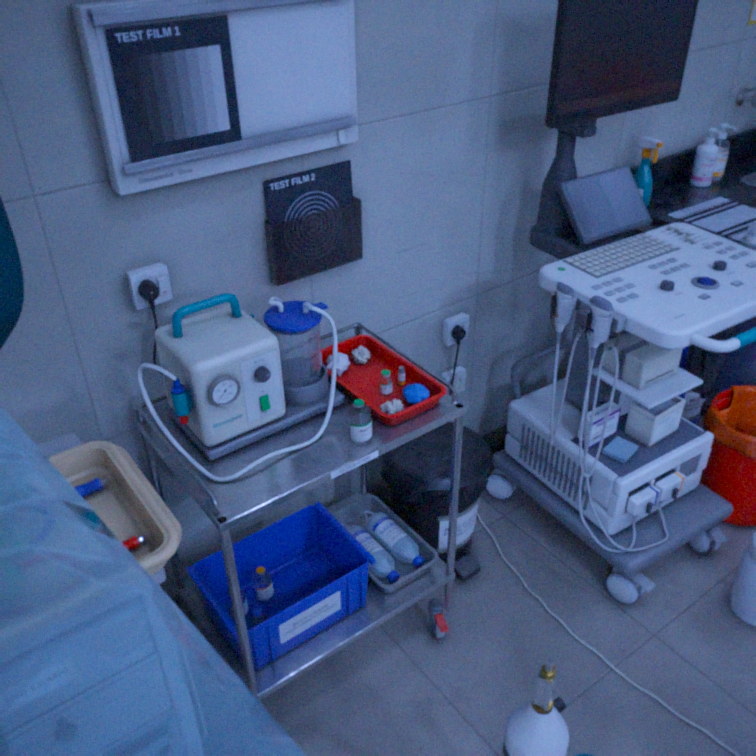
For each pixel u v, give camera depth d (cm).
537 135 220.6
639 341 211.9
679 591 226.2
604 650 209.5
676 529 222.1
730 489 240.5
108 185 151.9
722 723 191.3
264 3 147.8
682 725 191.0
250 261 180.2
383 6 171.3
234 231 174.0
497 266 236.1
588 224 205.0
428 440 221.3
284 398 166.1
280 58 156.5
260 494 147.3
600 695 198.2
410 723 192.4
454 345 240.7
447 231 215.8
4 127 136.1
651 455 216.8
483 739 188.6
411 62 182.7
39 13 131.6
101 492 120.4
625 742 187.5
